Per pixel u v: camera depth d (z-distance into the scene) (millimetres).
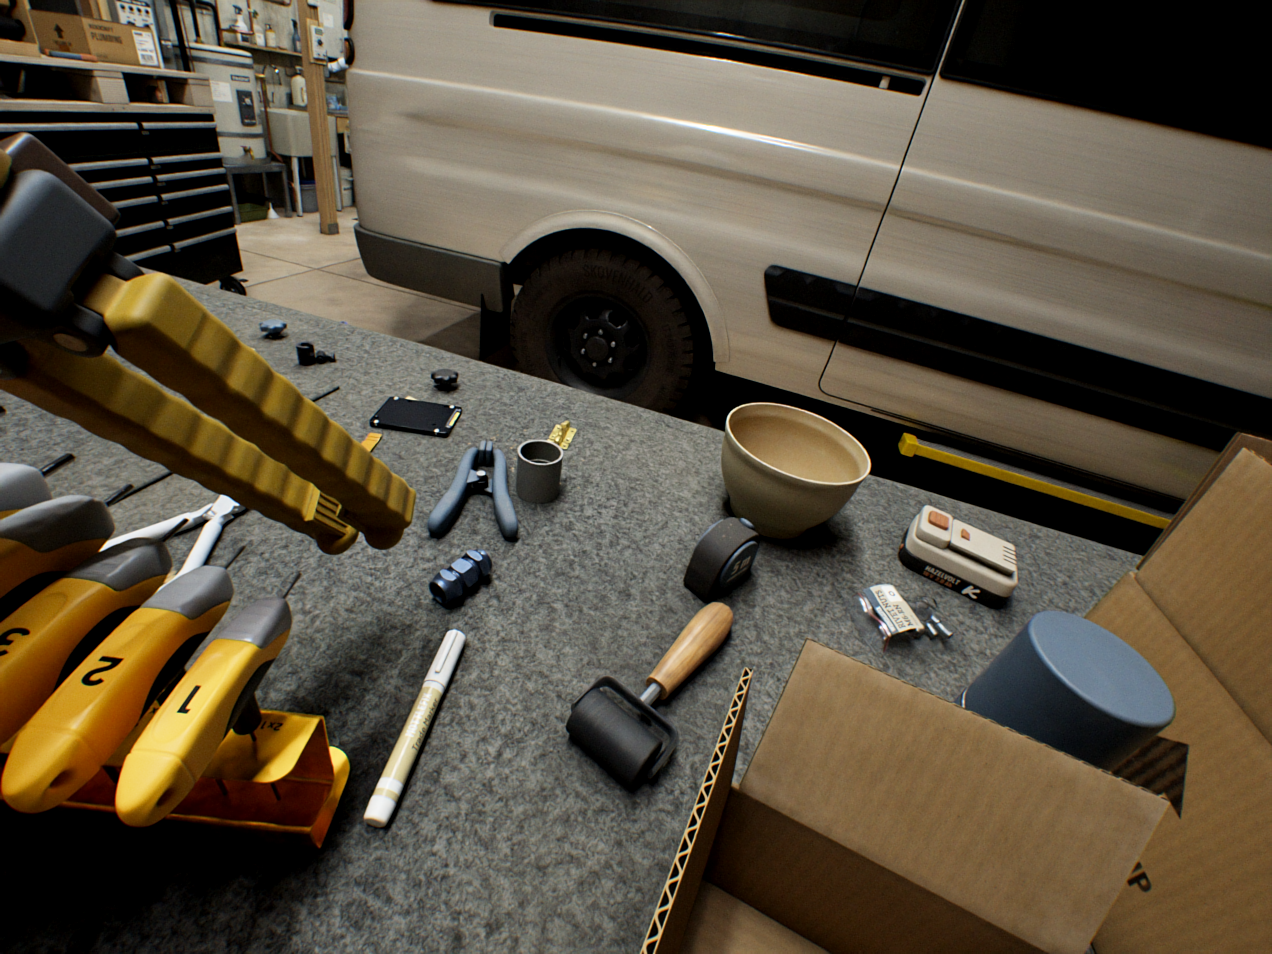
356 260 3828
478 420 697
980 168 1378
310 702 350
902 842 220
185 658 217
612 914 279
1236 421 1436
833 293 1641
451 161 1834
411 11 1636
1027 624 247
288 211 4604
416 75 1722
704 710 397
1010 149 1338
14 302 143
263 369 219
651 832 319
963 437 1793
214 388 198
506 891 281
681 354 1936
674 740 349
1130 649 239
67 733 166
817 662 234
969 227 1446
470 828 304
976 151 1364
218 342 198
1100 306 1437
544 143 1709
